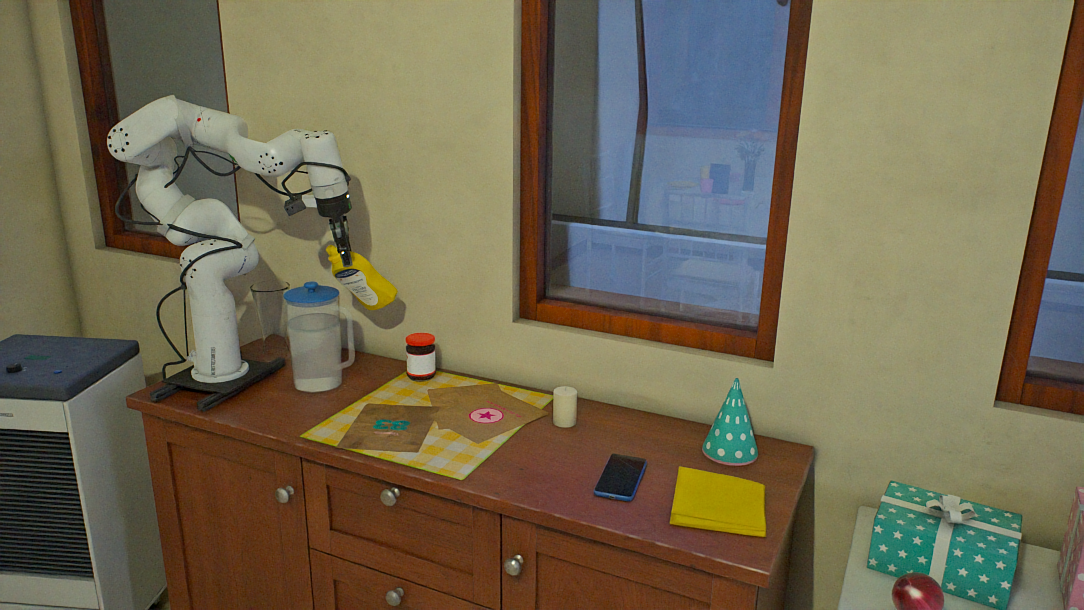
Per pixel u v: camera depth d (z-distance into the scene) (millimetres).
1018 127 1400
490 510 1535
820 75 1511
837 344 1631
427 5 1814
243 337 2348
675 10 5376
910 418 1609
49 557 2110
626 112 5703
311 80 2003
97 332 2627
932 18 1411
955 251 1494
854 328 1609
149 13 2719
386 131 1950
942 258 1507
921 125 1462
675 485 1547
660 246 5278
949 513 1449
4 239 2398
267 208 2176
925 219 1501
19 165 2406
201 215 1879
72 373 2025
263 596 1909
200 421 1792
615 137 5786
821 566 1775
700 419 1804
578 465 1613
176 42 2829
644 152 5726
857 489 1694
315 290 1901
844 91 1501
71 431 1986
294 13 1971
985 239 1468
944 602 1393
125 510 2221
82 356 2129
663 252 5280
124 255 2471
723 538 1387
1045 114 1379
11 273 2431
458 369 2050
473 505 1524
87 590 2128
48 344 2205
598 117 5800
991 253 1470
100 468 2103
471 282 1963
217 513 1899
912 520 1447
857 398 1643
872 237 1549
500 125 1818
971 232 1475
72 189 2491
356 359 2110
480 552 1574
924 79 1441
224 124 1811
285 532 1802
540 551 1511
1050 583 1446
